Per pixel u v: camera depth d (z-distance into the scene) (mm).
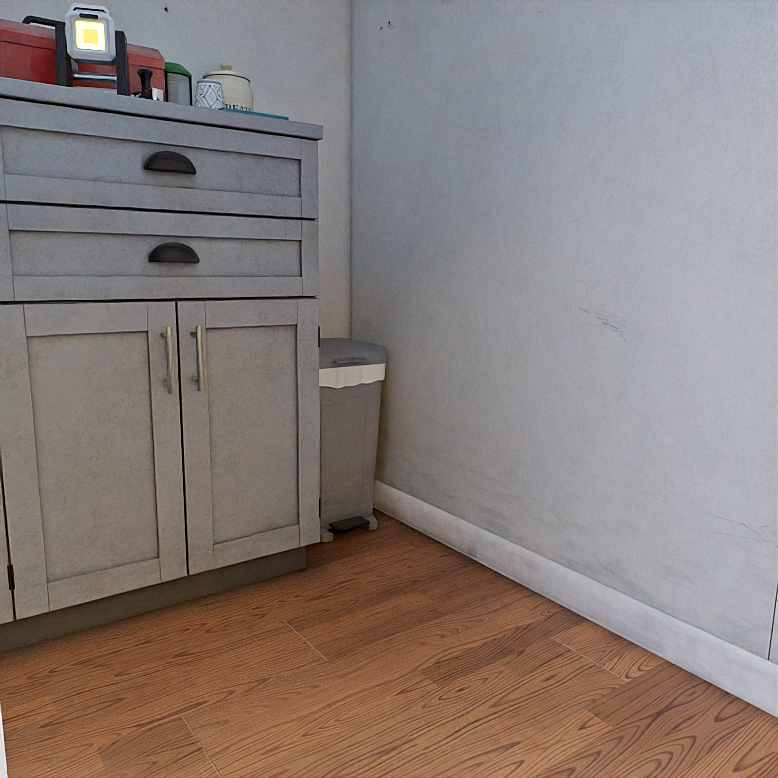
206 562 1531
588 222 1442
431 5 1773
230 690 1255
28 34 1409
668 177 1286
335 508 1980
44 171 1229
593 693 1262
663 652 1378
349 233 2187
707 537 1292
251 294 1492
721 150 1200
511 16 1559
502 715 1197
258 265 1499
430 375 1924
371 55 2004
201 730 1147
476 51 1658
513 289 1635
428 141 1834
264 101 1952
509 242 1631
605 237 1411
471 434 1808
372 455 2025
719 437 1254
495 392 1719
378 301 2096
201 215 1400
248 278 1482
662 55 1272
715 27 1189
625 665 1353
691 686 1288
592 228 1435
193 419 1459
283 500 1632
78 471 1345
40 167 1224
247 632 1451
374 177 2051
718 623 1291
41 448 1299
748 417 1207
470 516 1843
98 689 1252
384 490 2148
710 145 1215
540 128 1522
